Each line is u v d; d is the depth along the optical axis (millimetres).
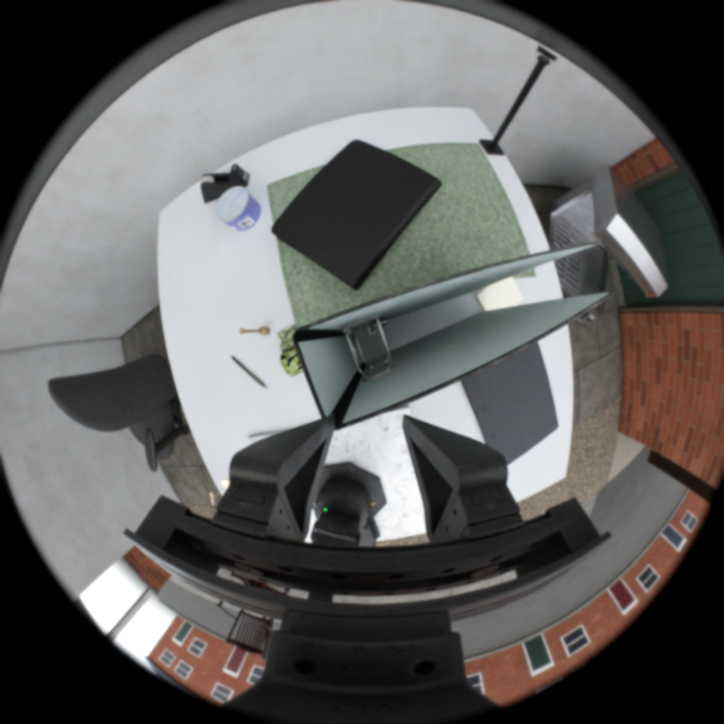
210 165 486
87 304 671
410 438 121
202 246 495
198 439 560
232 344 515
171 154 341
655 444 620
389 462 501
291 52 173
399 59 241
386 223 422
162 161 342
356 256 434
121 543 641
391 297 139
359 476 501
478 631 1691
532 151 649
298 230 437
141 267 793
